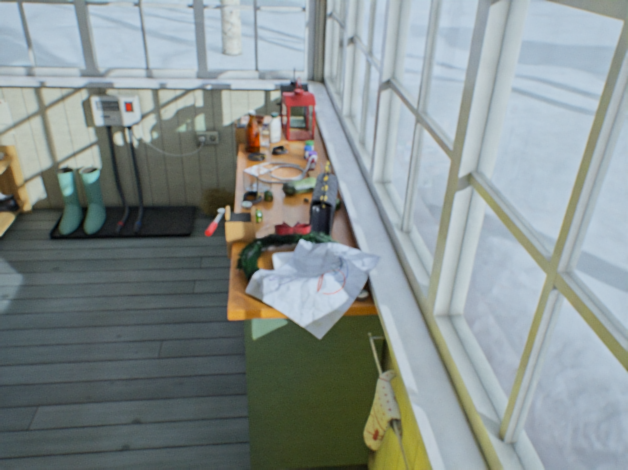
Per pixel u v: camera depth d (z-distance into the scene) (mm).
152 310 2672
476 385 1078
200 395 2205
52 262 3008
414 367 1181
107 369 2313
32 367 2308
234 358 2399
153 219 3473
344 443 1774
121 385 2237
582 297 722
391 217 1693
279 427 1702
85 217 3462
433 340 1261
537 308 833
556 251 776
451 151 1192
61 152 3377
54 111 3247
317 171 2161
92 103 3144
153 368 2328
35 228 3325
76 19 3039
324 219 1698
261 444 1733
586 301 714
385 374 1217
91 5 3031
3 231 3113
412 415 1087
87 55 3140
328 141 2404
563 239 757
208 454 1963
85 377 2269
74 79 3141
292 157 2361
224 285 2878
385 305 1371
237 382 2274
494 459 950
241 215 1709
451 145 1216
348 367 1602
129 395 2192
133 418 2092
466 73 1039
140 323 2583
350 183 2018
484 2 952
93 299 2731
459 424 1049
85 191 3306
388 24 1656
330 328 1518
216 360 2384
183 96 3281
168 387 2236
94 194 3308
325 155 2396
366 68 2115
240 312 1419
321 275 1470
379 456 1745
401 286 1447
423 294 1346
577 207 723
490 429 984
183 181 3561
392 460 1567
